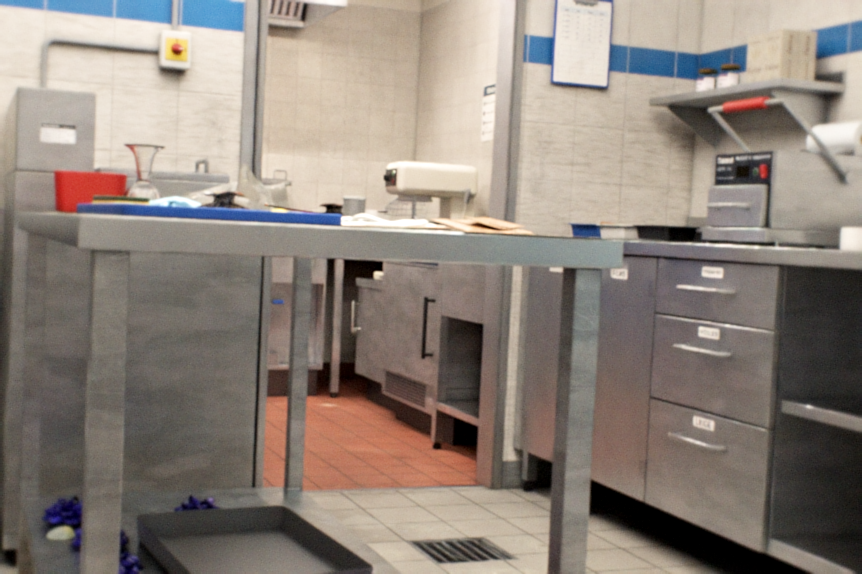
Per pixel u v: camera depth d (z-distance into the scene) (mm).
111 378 1384
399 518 3744
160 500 2770
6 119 3577
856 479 3023
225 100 3807
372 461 4640
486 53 6240
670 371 3322
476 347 5055
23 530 2726
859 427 2671
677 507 3274
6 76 3569
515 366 4238
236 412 3217
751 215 3294
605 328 3661
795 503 2960
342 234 1452
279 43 6844
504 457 4245
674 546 3564
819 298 2947
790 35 3690
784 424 2933
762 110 4072
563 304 1624
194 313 3159
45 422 3041
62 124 3009
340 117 7002
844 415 2717
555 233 4261
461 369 5036
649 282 3432
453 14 6677
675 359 3301
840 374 2985
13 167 3052
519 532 3640
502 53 4225
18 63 3579
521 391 4199
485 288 4309
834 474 2998
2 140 3576
